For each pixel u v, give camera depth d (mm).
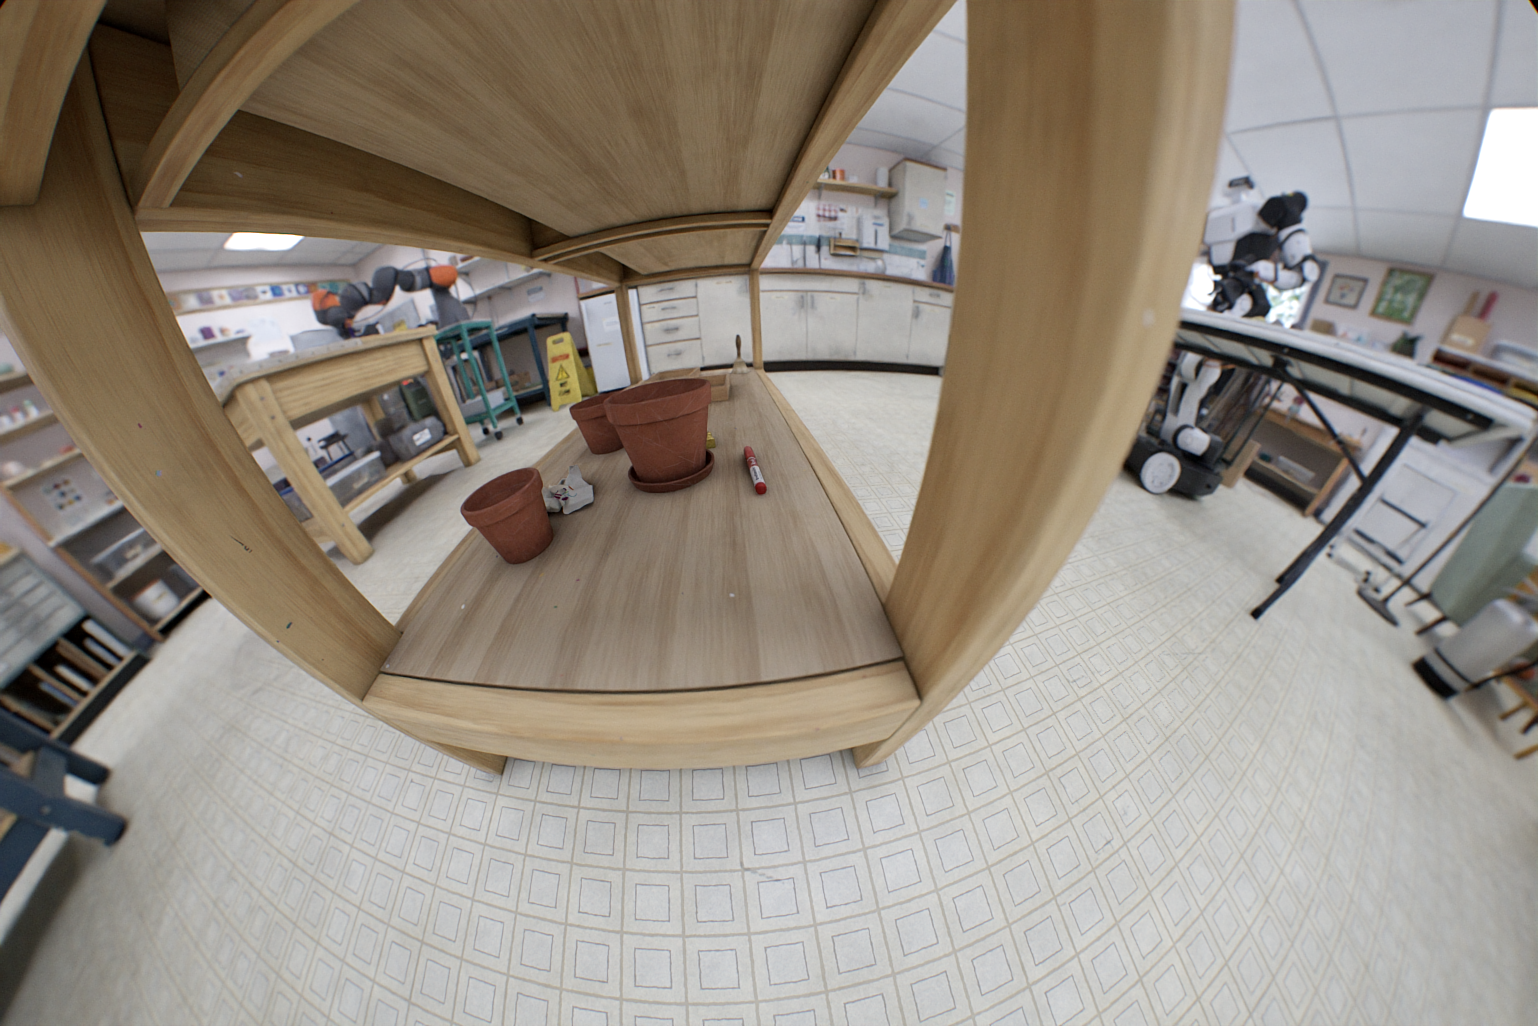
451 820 226
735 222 461
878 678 199
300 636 103
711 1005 124
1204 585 449
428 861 174
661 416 340
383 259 1355
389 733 292
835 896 215
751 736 173
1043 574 107
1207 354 530
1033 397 85
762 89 133
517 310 2185
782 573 285
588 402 553
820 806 301
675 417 349
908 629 204
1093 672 371
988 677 411
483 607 249
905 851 244
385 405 1681
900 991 124
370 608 177
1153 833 157
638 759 195
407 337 801
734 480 430
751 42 83
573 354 2112
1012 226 66
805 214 2080
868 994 127
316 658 113
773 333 2324
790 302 2173
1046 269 62
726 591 270
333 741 239
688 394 345
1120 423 64
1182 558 546
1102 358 55
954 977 124
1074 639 432
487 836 226
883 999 121
